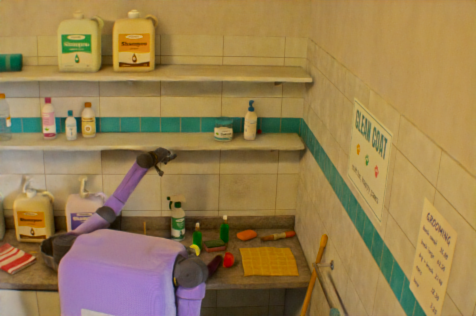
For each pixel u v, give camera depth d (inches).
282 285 108.57
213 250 117.81
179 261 85.23
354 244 85.73
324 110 103.46
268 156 123.53
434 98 59.38
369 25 79.68
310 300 112.20
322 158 105.00
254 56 116.24
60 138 114.09
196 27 113.61
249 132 116.32
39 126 116.57
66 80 114.06
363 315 80.73
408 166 65.57
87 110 113.59
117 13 111.16
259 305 135.62
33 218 115.47
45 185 120.87
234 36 114.53
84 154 119.49
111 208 101.39
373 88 78.62
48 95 114.67
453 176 54.29
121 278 80.38
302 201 121.39
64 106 115.76
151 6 111.38
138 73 106.89
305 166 118.69
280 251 118.79
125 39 105.21
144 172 102.58
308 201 115.94
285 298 134.32
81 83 114.58
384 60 74.14
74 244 87.16
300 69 114.76
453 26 54.47
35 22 109.98
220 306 134.70
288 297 130.78
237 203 126.40
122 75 105.14
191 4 112.02
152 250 85.75
